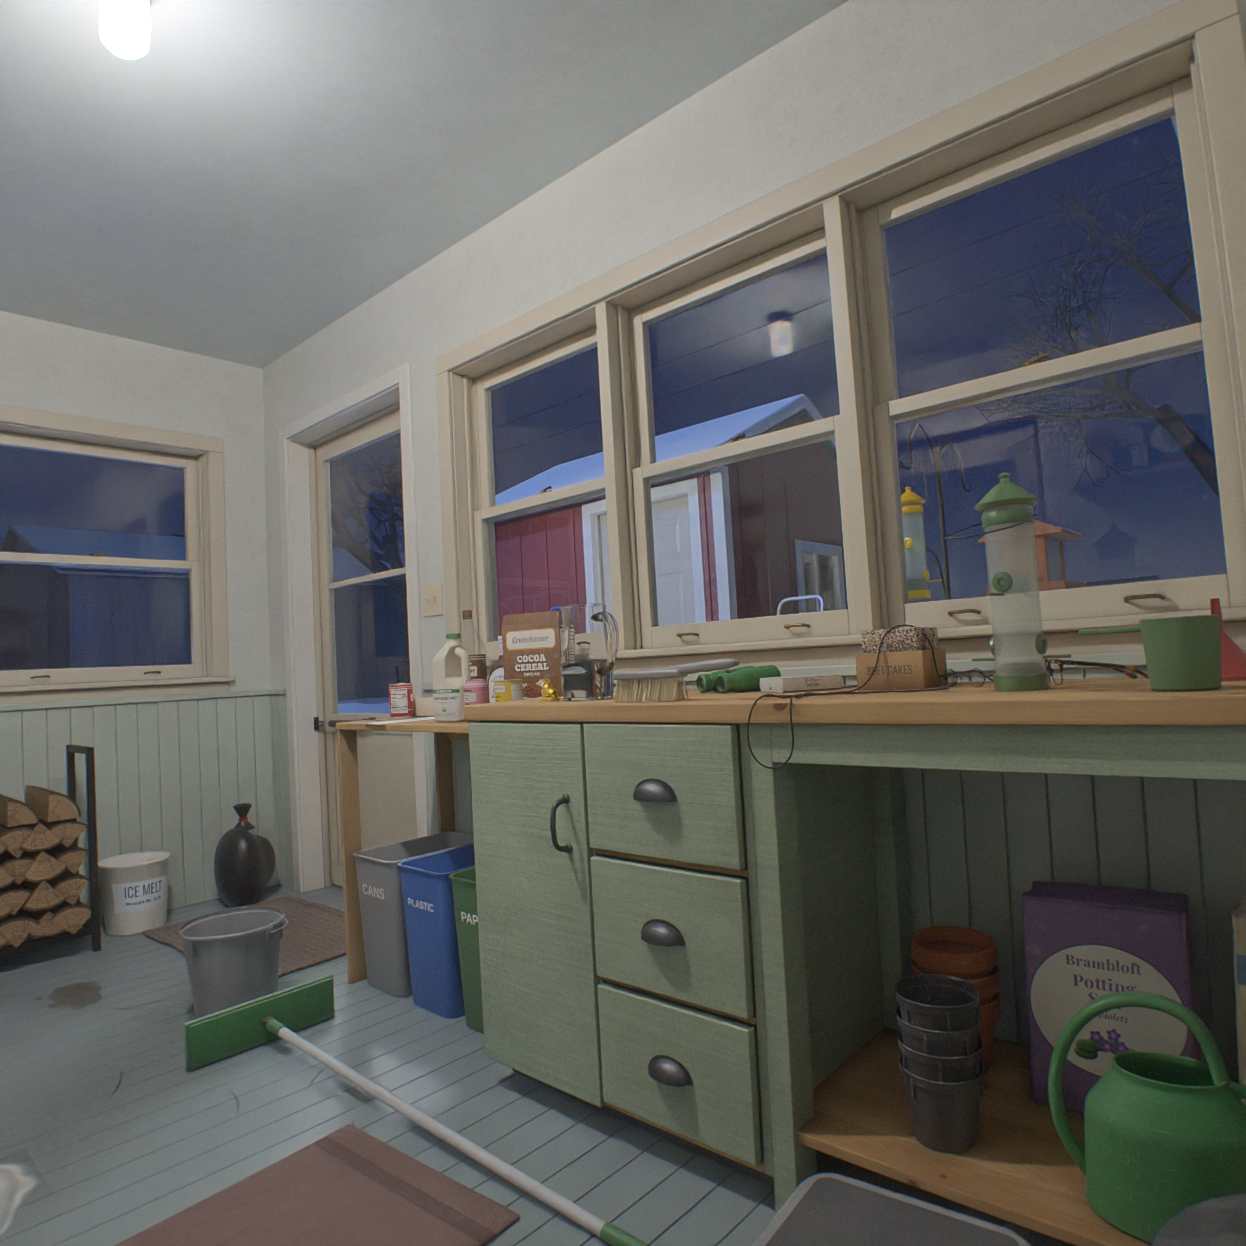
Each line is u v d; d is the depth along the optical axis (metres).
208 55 1.880
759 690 1.789
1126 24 1.453
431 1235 1.304
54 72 1.888
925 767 1.167
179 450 3.570
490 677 2.448
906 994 1.326
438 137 2.248
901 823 1.694
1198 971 1.377
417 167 2.379
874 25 1.788
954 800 1.667
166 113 2.067
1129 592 1.517
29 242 2.617
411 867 2.253
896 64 1.755
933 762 1.159
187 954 2.173
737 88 2.038
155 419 3.479
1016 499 1.234
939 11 1.689
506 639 2.322
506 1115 1.679
